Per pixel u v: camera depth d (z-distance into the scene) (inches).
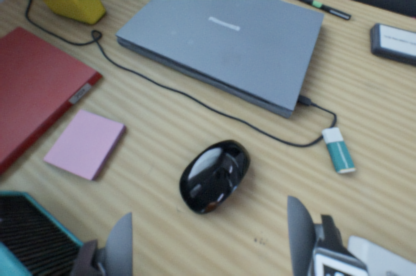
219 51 13.09
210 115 11.94
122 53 14.28
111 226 9.05
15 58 13.14
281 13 15.12
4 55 13.25
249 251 8.68
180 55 12.87
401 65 14.13
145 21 14.44
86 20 15.11
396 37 14.52
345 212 9.48
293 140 11.24
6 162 9.99
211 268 8.36
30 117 11.03
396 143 11.24
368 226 9.20
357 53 14.63
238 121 11.78
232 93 12.46
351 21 16.41
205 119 11.81
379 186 10.08
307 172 10.39
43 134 11.18
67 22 15.84
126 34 13.75
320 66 13.96
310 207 9.57
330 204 9.65
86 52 14.28
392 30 14.89
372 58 14.41
